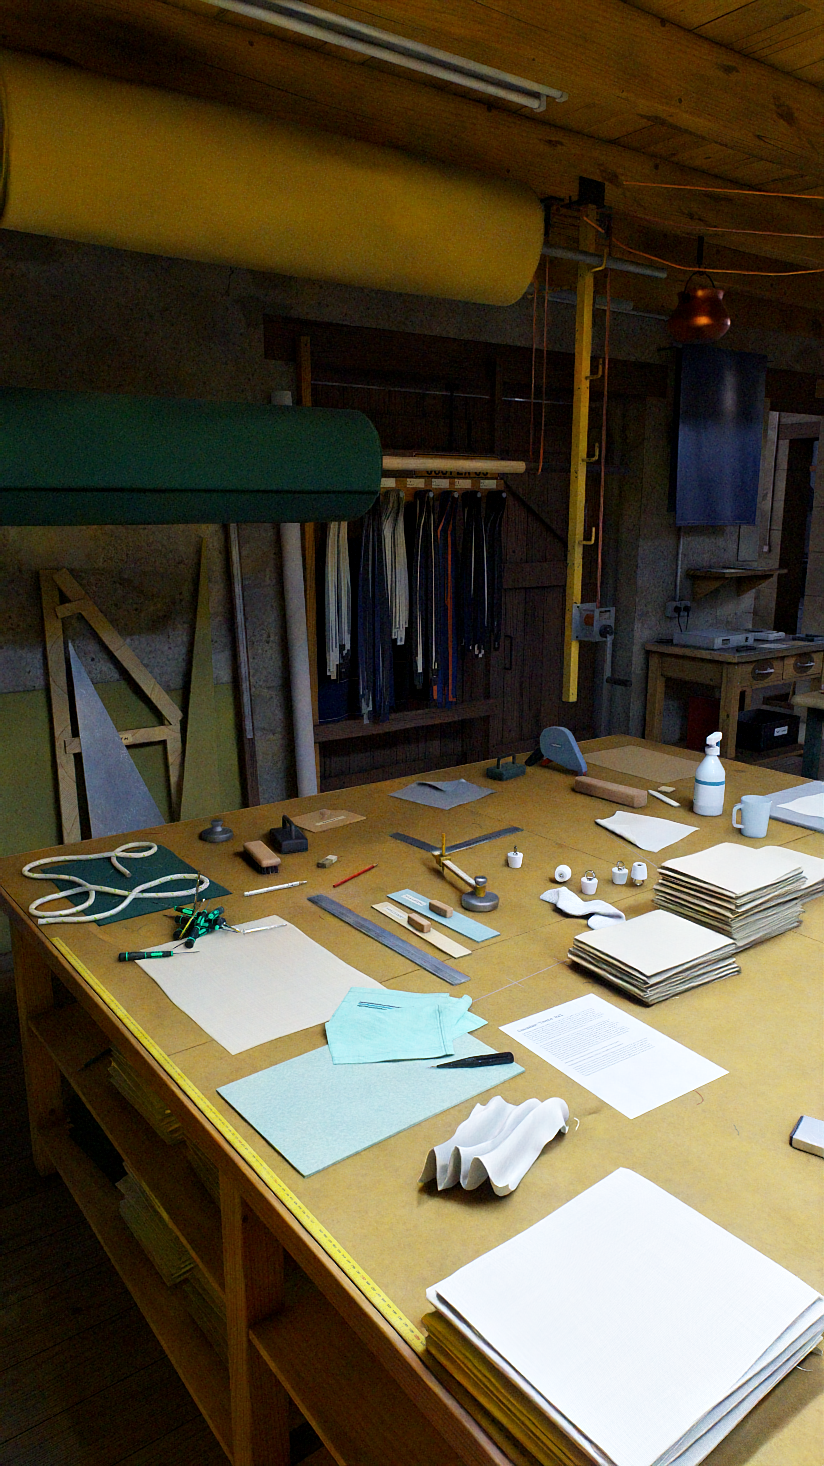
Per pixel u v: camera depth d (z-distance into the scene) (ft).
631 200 11.310
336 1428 4.328
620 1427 2.750
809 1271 3.620
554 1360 2.972
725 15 8.118
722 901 6.147
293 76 8.660
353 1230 3.824
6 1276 7.101
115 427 8.135
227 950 6.219
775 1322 3.090
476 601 15.327
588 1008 5.506
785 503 37.692
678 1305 3.156
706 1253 3.366
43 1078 7.987
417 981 5.822
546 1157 4.252
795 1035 5.231
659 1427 2.754
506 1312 3.128
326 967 5.990
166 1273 6.403
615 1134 4.408
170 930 6.518
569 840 8.268
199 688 13.015
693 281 14.861
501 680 17.775
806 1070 4.907
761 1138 4.380
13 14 7.300
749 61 8.870
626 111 8.447
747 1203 3.973
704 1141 4.360
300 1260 3.821
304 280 13.254
